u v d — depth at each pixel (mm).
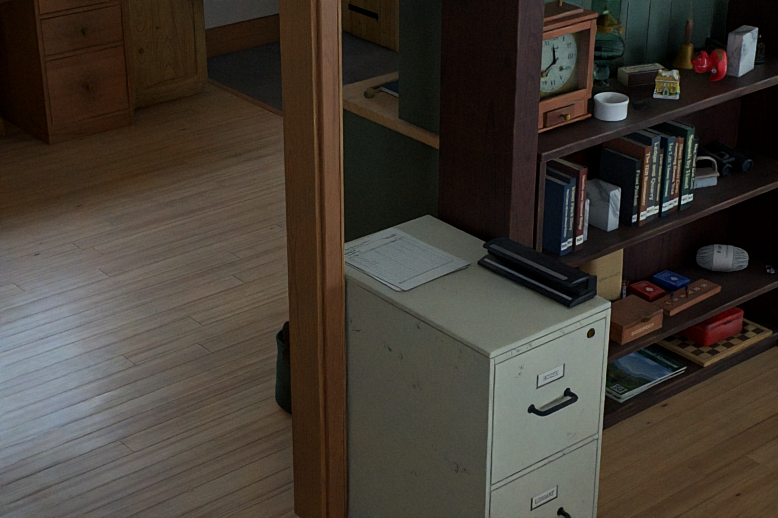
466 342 3273
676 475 4084
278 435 4252
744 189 4329
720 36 4472
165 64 6639
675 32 4328
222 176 5971
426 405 3457
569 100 3774
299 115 3390
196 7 6636
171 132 6407
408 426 3538
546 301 3437
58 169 6024
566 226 3896
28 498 3978
